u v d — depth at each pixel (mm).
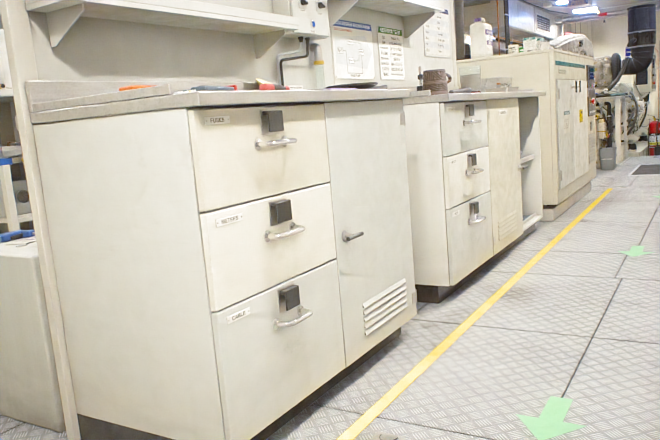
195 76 2140
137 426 1616
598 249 3442
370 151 2016
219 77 2243
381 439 1618
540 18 8938
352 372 2069
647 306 2459
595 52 10718
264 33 2364
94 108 1486
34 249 1837
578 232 3920
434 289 2722
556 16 9898
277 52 2536
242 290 1479
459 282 2934
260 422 1542
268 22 2191
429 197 2660
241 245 1475
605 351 2062
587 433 1568
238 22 2076
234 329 1456
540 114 4244
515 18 7890
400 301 2211
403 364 2099
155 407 1566
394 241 2171
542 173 4304
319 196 1761
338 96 1795
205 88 1517
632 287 2716
